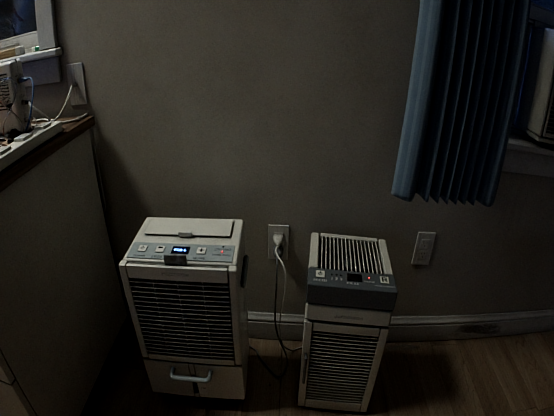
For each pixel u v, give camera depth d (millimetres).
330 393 973
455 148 832
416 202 1017
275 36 838
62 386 770
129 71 882
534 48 848
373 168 979
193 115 934
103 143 975
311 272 841
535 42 839
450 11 696
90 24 823
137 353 1159
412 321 1211
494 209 1013
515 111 966
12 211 603
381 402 1038
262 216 1060
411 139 830
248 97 909
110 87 902
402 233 1065
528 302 1180
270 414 1004
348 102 903
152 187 1033
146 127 952
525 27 659
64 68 875
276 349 1225
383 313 815
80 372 867
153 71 883
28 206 659
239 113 928
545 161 914
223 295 810
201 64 874
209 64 874
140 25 829
